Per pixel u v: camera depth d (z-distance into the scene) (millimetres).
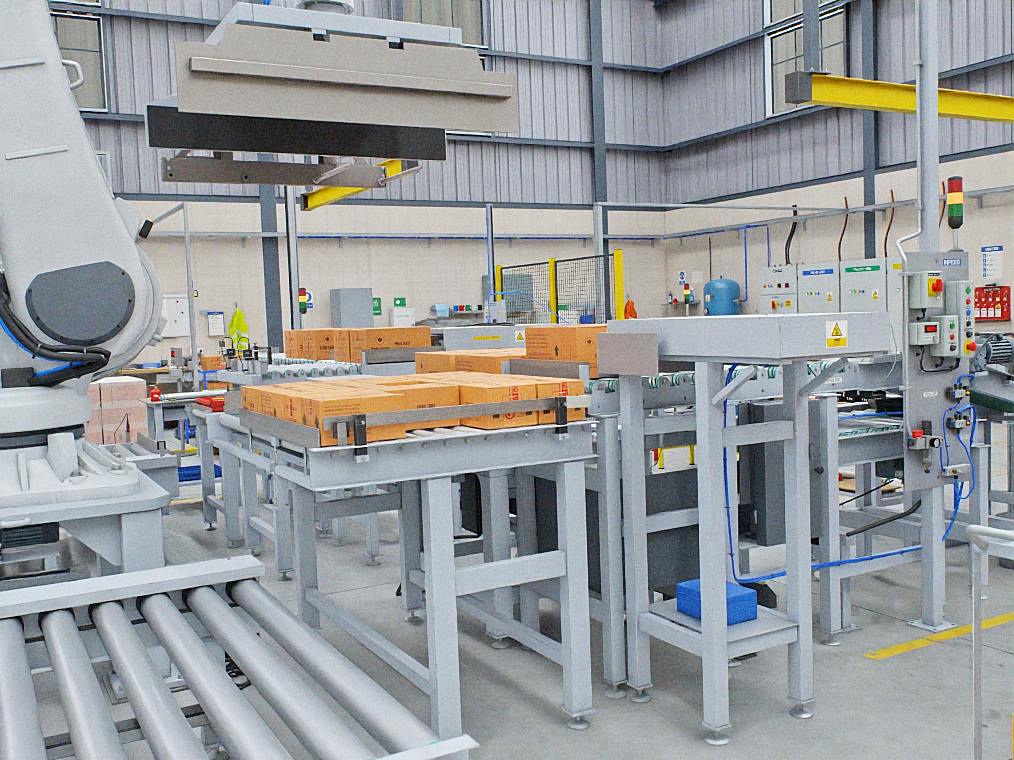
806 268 14625
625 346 3394
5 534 5619
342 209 15167
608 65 17437
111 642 2647
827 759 3066
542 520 4099
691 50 17522
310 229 14934
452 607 3103
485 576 3168
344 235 14926
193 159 4992
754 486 3891
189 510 7604
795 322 2835
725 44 16462
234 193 14561
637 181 18122
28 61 3605
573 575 3320
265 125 4672
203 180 5020
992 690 3553
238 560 3273
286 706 2171
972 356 4167
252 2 14377
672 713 3458
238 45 3862
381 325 15552
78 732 2057
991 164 12387
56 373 3846
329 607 4058
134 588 3009
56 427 3888
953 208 4218
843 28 14371
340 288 14676
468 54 4346
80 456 3956
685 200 17933
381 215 15480
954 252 4198
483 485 4175
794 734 3253
